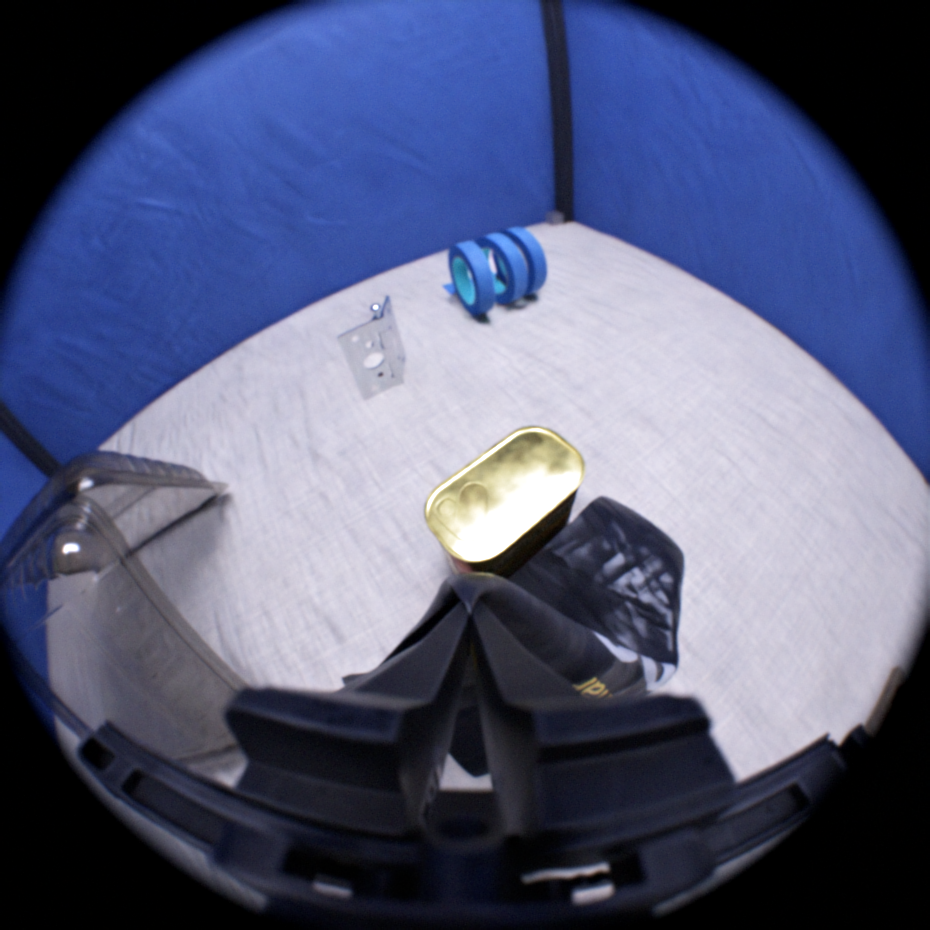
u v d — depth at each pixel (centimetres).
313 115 32.9
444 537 20.4
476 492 21.9
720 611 22.1
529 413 35.6
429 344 44.2
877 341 24.1
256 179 36.3
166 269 37.2
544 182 59.8
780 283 36.0
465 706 16.9
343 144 39.0
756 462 28.8
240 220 39.2
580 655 13.7
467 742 17.3
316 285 54.6
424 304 50.3
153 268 35.6
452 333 45.0
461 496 21.8
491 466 22.8
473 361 41.2
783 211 28.2
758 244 35.5
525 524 20.3
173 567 30.0
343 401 40.1
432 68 33.6
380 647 24.5
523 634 13.3
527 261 42.4
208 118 24.5
